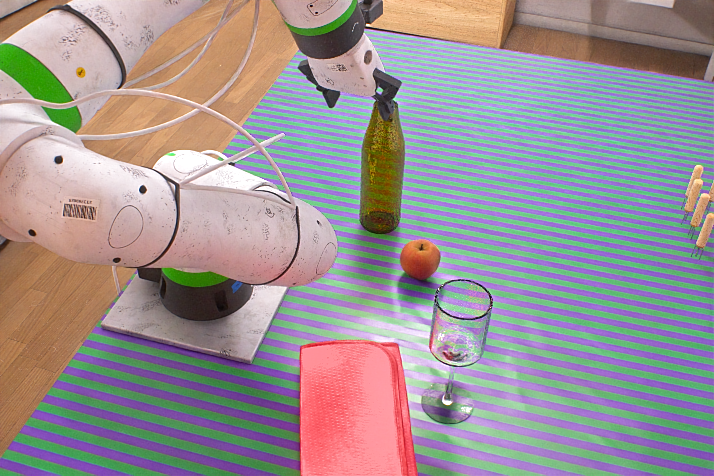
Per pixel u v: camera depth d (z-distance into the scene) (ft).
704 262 4.662
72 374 3.887
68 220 2.287
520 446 3.635
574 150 5.545
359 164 5.340
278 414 3.740
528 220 4.924
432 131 5.681
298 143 5.516
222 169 3.768
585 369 4.003
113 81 2.930
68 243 2.321
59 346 7.578
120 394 3.802
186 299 4.087
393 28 12.630
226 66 11.953
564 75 6.388
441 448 3.617
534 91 6.171
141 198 2.457
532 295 4.409
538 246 4.734
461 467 3.542
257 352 4.034
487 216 4.943
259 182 3.707
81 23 2.822
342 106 5.914
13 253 8.586
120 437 3.612
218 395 3.816
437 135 5.643
